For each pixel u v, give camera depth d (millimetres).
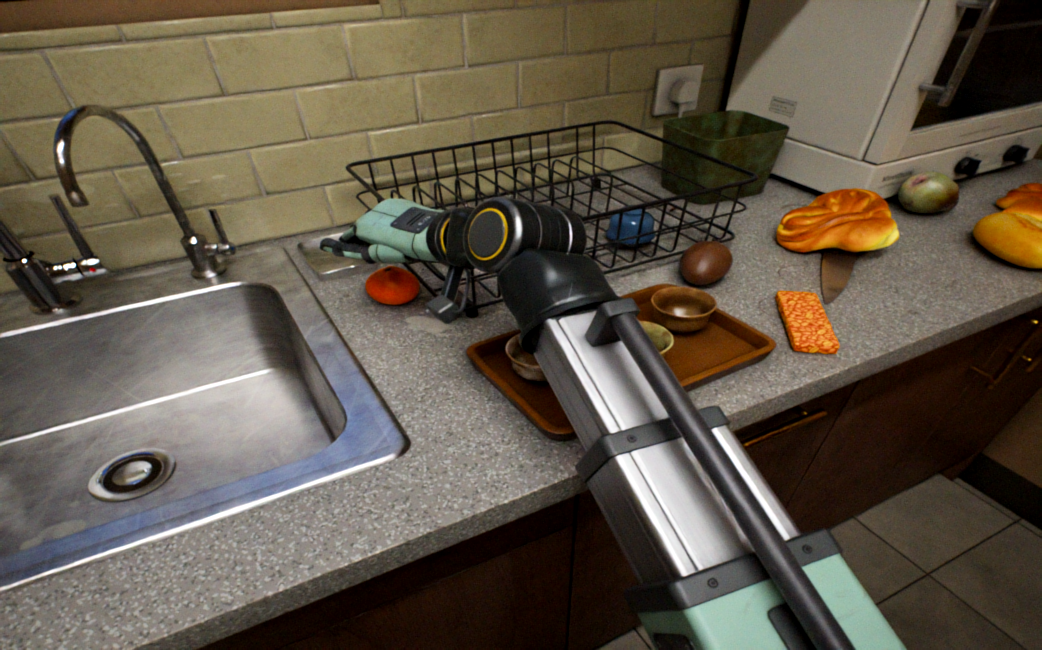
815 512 1118
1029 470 1362
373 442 547
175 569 447
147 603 426
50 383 755
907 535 1391
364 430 559
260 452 751
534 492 503
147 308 753
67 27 638
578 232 469
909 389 885
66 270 713
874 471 1111
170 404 827
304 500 497
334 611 565
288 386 854
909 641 1194
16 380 735
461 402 592
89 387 781
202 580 440
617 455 345
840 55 848
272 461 739
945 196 873
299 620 548
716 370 594
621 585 895
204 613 419
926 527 1408
